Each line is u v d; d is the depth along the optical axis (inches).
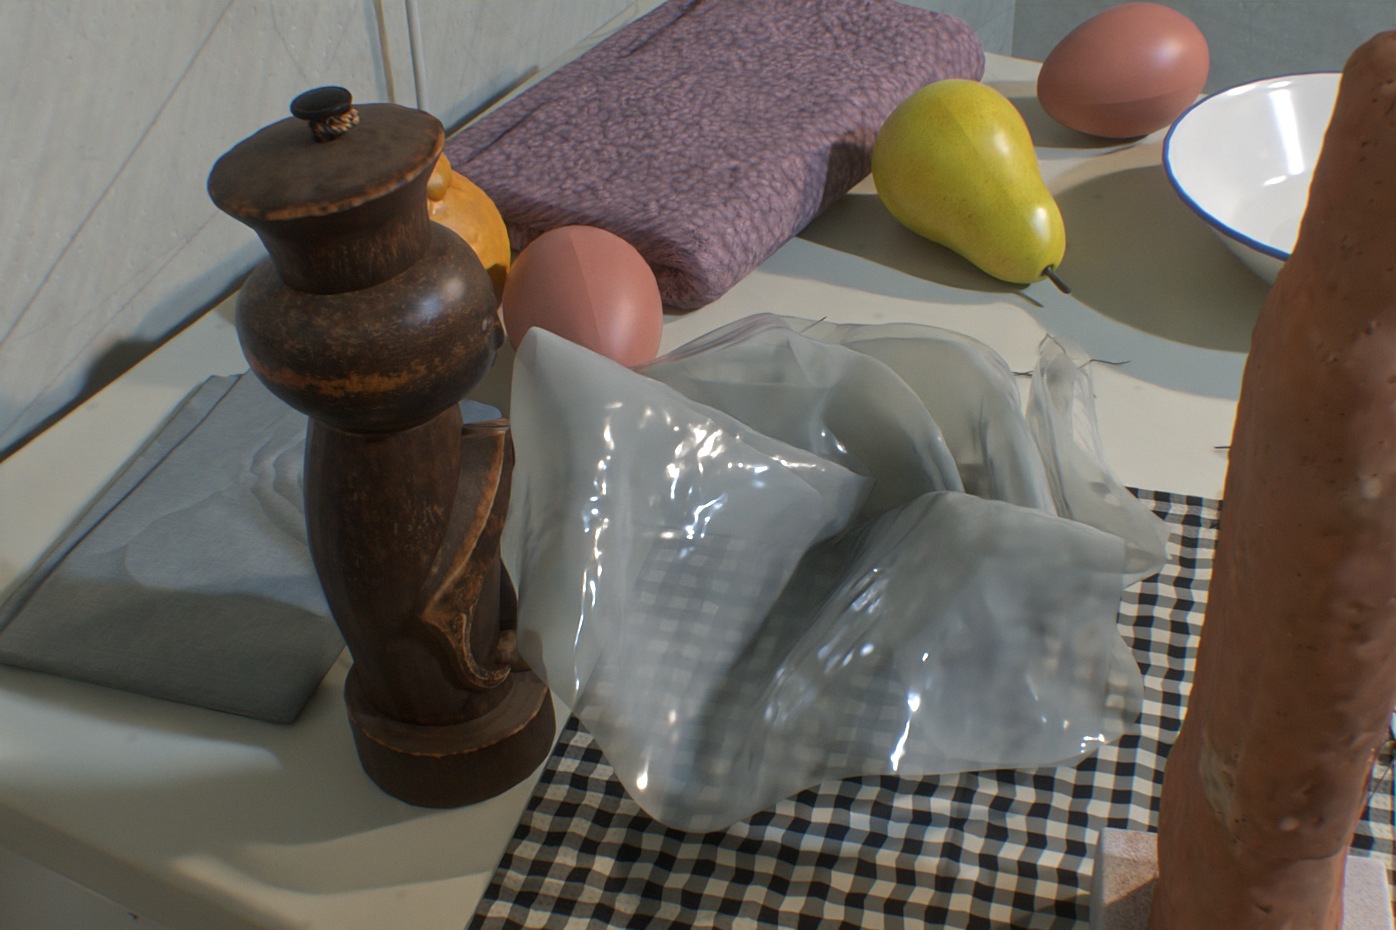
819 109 30.31
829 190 29.69
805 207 29.19
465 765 19.91
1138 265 29.06
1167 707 21.15
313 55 34.65
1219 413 25.80
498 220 27.17
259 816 20.26
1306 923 14.37
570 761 20.75
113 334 31.93
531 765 20.55
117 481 24.88
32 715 21.64
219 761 20.95
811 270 29.22
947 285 28.74
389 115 16.73
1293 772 12.98
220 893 19.45
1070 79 31.23
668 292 28.05
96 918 21.52
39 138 29.19
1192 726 15.33
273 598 22.54
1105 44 31.02
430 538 18.38
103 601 22.64
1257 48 67.78
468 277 17.11
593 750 20.88
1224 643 13.44
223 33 32.29
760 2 33.66
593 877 19.39
